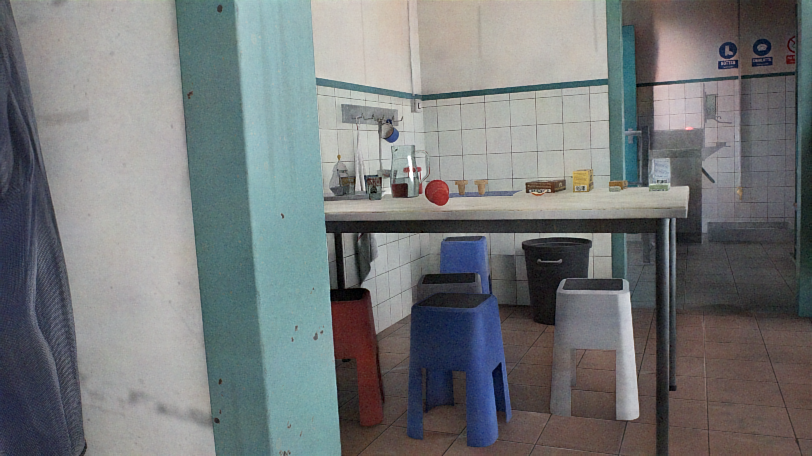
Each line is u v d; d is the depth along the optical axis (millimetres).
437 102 3869
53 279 659
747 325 3125
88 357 699
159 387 660
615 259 3557
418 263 3849
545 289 3310
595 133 3522
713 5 6146
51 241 663
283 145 614
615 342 2122
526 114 3662
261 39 582
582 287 2204
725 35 6137
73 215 681
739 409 2148
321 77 2870
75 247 685
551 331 3224
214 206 586
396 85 3589
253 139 572
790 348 2740
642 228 1685
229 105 565
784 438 1914
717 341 2903
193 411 645
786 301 3540
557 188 2363
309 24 655
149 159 627
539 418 2180
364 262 3130
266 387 589
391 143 3513
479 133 3788
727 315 3328
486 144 3779
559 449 1943
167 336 646
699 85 6280
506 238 3801
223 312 597
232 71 559
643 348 2869
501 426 2133
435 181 2067
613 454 1889
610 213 1663
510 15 3635
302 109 644
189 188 611
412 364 2071
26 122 648
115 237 659
